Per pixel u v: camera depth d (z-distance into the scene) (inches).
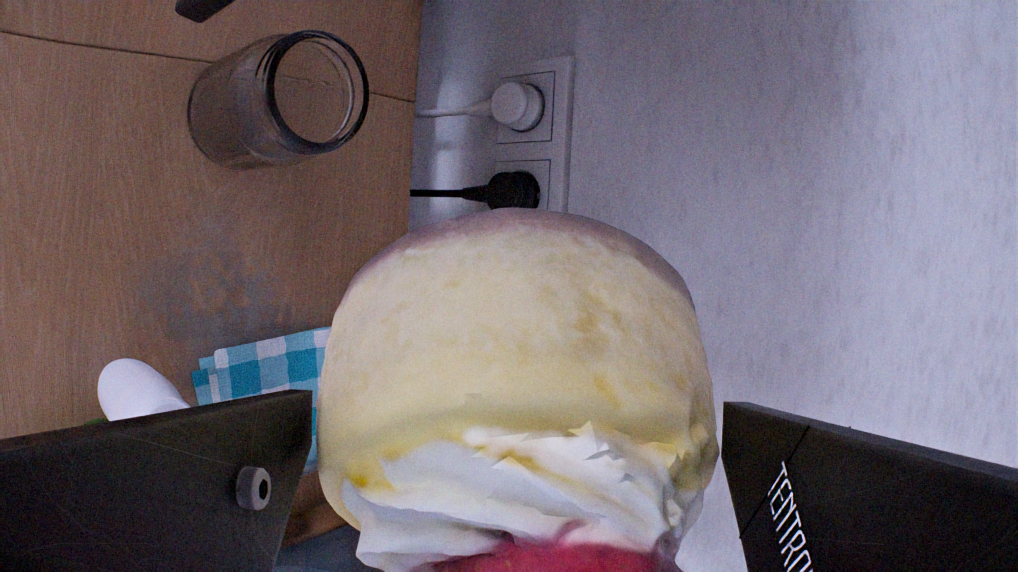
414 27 19.12
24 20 9.81
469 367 3.10
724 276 14.80
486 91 19.57
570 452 3.09
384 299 3.60
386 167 19.03
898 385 12.02
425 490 3.07
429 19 21.21
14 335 10.51
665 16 15.31
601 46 16.68
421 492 3.07
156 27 12.33
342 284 18.19
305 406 3.87
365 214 18.59
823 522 2.35
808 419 2.87
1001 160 10.21
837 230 12.87
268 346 15.95
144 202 12.91
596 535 2.85
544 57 17.99
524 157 18.24
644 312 3.58
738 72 14.15
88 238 11.82
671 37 15.25
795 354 13.67
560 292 3.37
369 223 18.76
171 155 13.32
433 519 3.03
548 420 3.07
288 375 16.52
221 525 2.59
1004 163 10.17
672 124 15.46
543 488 2.91
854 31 12.10
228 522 2.67
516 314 3.25
